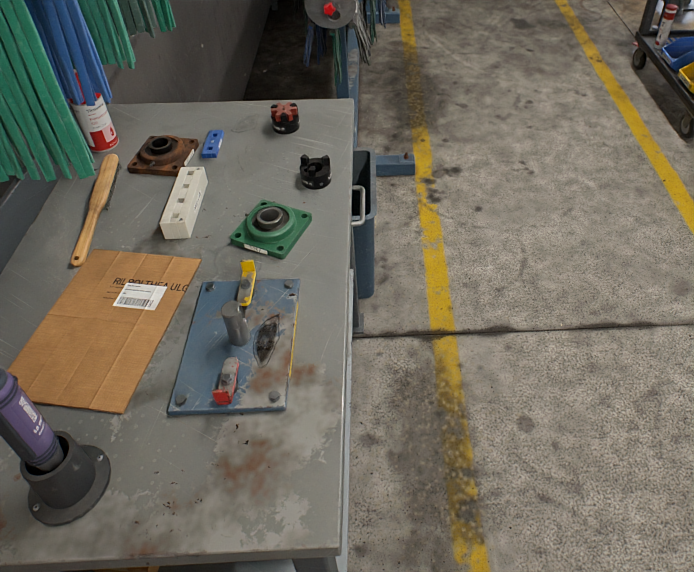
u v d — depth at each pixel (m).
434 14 3.977
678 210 2.496
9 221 1.093
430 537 1.538
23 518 0.754
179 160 1.297
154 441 0.831
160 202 1.214
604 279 2.206
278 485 0.785
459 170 2.701
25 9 0.735
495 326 2.044
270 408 0.860
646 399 1.836
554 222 2.440
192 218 1.152
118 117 1.452
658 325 2.052
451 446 1.722
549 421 1.781
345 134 1.398
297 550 0.730
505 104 3.125
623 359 1.945
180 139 1.328
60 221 1.171
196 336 0.950
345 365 0.926
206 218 1.177
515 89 3.241
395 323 2.054
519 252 2.311
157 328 0.970
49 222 1.168
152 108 1.483
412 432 1.754
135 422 0.852
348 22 1.885
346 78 2.357
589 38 3.709
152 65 1.902
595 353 1.962
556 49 3.597
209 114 1.462
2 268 1.069
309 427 0.846
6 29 0.748
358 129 2.949
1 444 0.827
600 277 2.214
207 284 1.025
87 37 0.891
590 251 2.315
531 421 1.781
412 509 1.591
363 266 2.016
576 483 1.643
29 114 0.823
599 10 4.028
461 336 2.013
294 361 0.929
